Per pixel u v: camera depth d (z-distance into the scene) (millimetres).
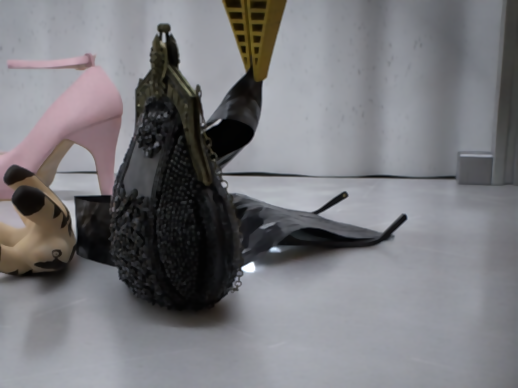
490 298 704
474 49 1191
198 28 1244
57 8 1272
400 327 642
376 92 1231
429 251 847
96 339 628
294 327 646
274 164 1290
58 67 1112
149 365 579
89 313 685
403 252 845
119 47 1266
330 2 1193
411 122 1225
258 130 1287
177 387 544
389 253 843
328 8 1195
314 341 617
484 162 1167
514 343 606
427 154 1233
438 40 1190
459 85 1211
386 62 1220
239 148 870
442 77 1205
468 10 1182
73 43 1287
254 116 852
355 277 767
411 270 785
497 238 892
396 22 1202
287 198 1109
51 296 729
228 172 1305
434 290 727
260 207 871
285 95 1255
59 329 650
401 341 614
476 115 1207
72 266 818
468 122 1218
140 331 643
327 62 1214
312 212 1004
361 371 563
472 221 967
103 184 1115
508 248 853
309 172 1267
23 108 1343
